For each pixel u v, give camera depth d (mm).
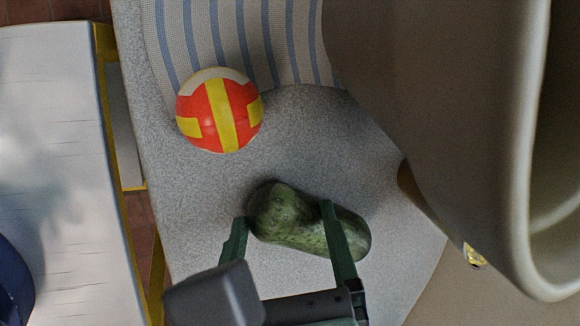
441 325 531
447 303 511
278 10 231
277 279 336
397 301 435
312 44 251
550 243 145
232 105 187
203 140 194
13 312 222
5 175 224
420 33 74
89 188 254
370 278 392
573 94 197
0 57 193
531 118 56
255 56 239
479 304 440
